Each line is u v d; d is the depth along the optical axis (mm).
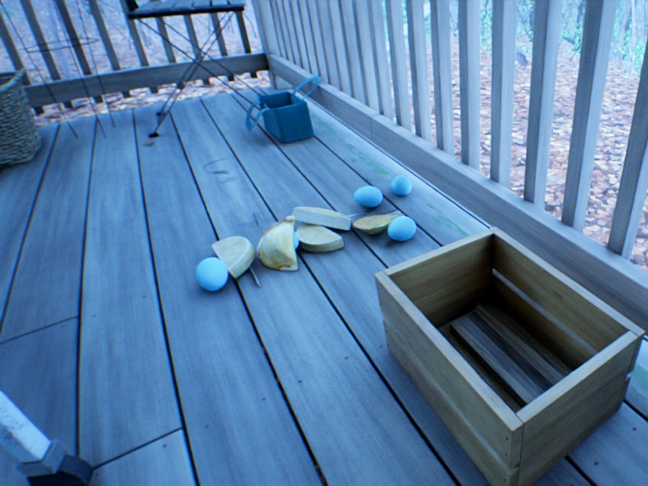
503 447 482
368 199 1137
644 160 635
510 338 738
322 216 1037
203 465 561
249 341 756
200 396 653
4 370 652
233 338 759
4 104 1244
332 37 1414
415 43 1019
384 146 1272
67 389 637
